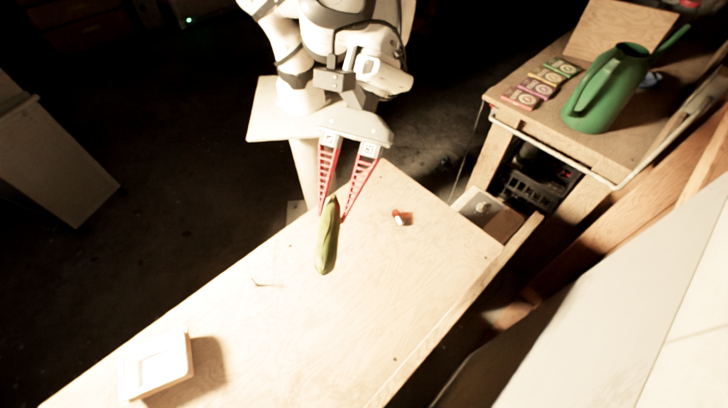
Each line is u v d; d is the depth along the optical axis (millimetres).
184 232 1801
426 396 1326
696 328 211
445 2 2821
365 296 689
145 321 1511
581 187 1106
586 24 1199
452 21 2902
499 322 1468
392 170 905
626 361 258
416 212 819
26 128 1400
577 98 899
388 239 772
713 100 742
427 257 743
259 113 1035
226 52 2962
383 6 459
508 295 1581
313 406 569
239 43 3059
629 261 429
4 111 1313
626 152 973
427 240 770
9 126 1343
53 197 1578
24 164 1429
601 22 1172
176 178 2044
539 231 1366
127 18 3014
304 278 714
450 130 2307
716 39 1389
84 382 592
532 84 1165
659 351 231
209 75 2738
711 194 351
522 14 3408
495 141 1265
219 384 590
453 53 2935
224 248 1743
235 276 717
